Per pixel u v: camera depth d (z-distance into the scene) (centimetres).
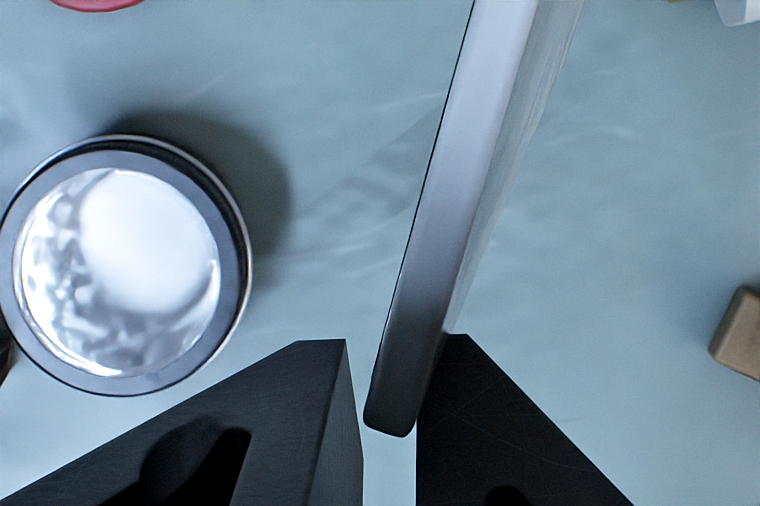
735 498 55.4
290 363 12.2
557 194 52.4
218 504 11.3
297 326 53.1
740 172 52.4
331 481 11.2
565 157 52.1
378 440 54.3
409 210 52.3
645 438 54.7
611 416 54.4
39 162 51.3
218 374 53.4
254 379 11.9
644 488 55.1
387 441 54.3
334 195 52.1
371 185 52.0
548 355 53.8
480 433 11.9
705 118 51.9
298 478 10.1
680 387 54.2
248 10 50.4
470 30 9.9
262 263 52.5
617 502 11.3
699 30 51.2
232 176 51.8
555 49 14.6
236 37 50.6
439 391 12.2
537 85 13.4
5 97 50.7
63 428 53.7
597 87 51.5
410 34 50.8
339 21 50.6
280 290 52.8
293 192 52.0
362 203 52.2
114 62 50.6
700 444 54.8
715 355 52.4
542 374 53.9
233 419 11.1
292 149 51.6
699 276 53.3
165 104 51.1
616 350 53.8
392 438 54.3
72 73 50.6
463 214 10.6
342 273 52.7
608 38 51.1
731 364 52.4
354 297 53.0
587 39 51.1
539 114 16.0
